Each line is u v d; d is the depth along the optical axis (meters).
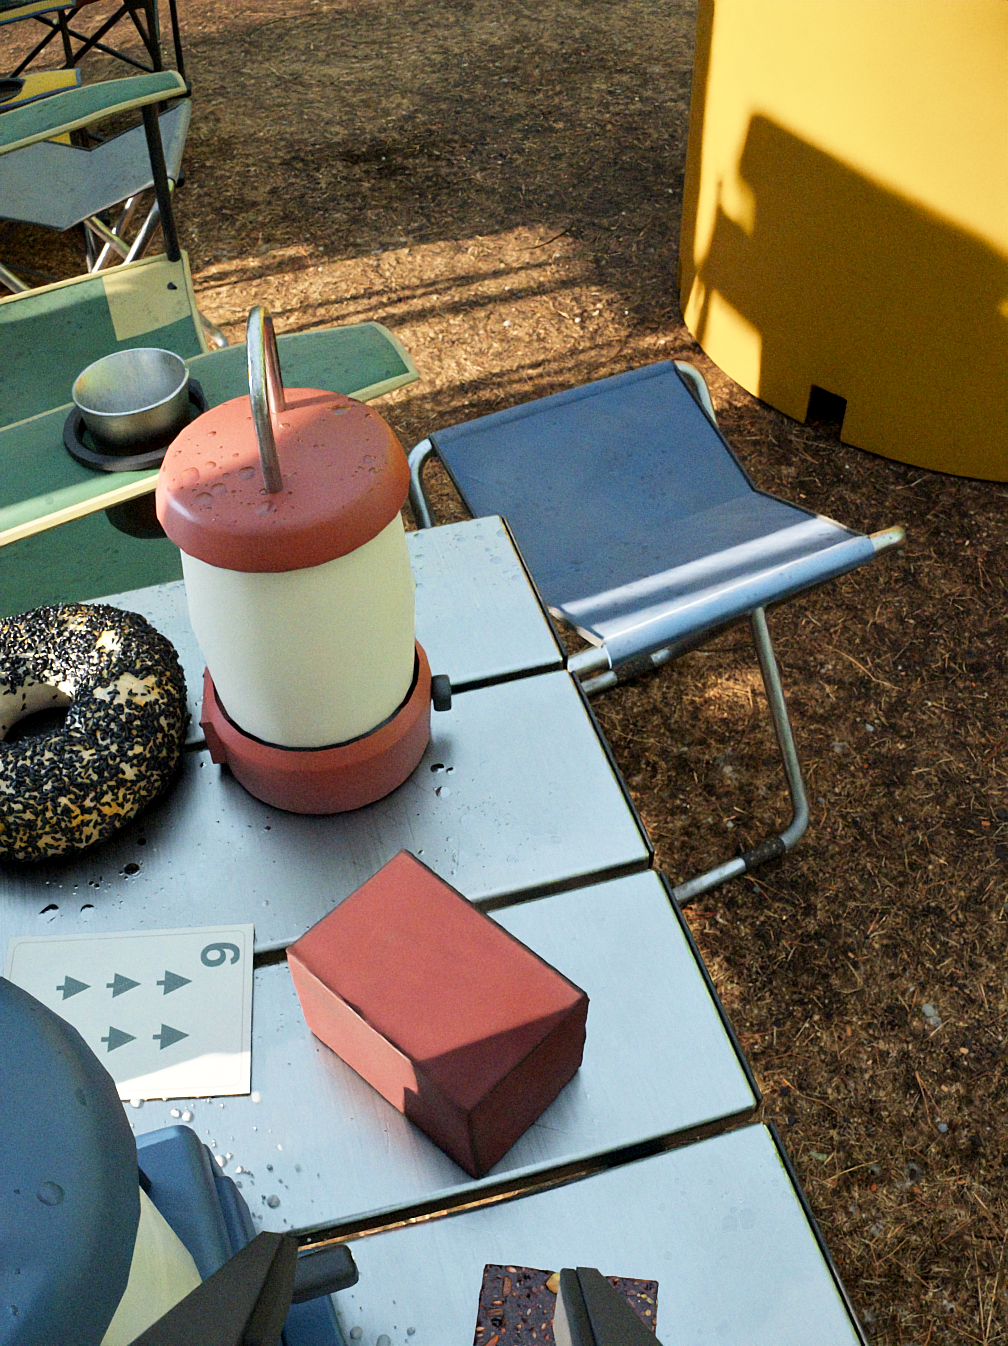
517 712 0.481
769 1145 0.362
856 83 1.394
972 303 1.505
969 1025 1.142
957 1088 1.098
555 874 0.431
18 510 0.736
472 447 1.065
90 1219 0.186
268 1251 0.139
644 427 1.104
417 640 0.464
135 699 0.438
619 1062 0.382
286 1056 0.384
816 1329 0.324
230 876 0.430
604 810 0.449
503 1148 0.356
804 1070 1.117
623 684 1.445
